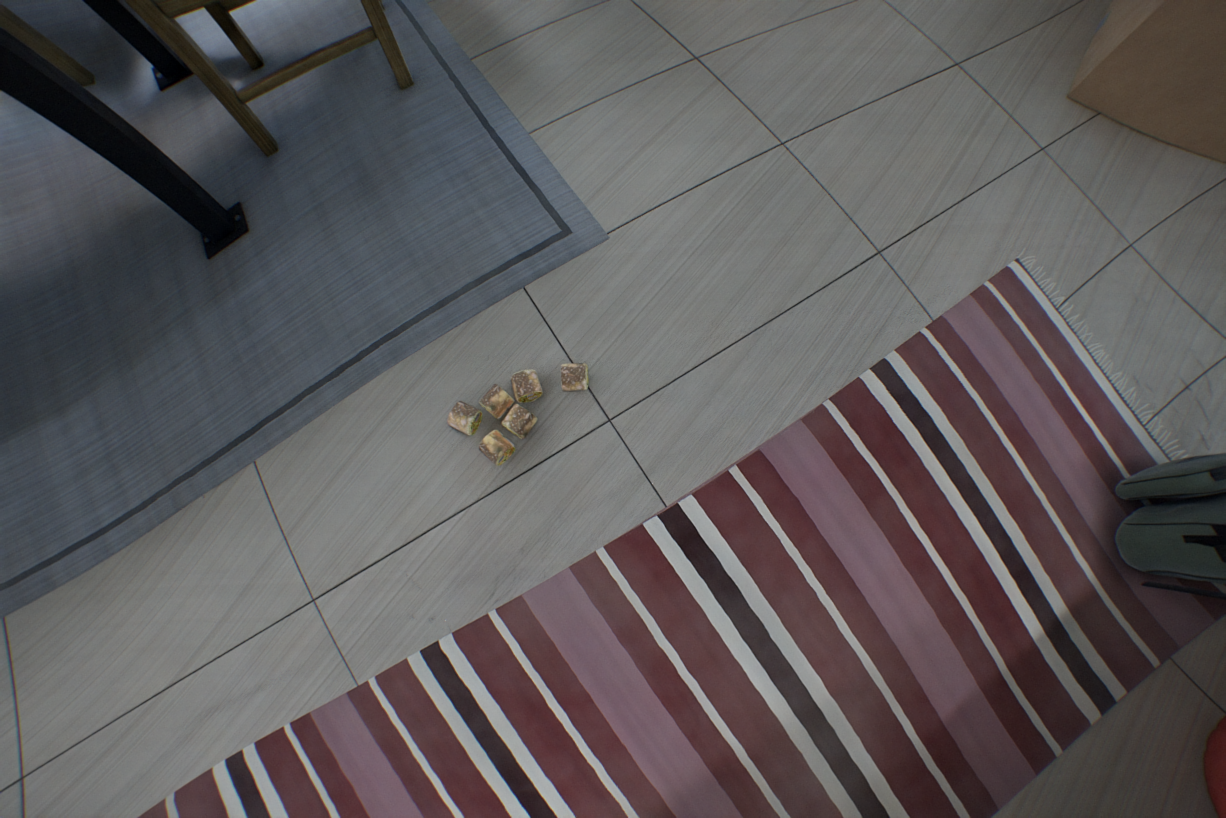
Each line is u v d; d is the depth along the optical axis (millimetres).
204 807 789
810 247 1063
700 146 1133
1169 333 1002
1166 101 1080
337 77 1228
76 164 1194
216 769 807
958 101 1178
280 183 1140
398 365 1014
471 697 848
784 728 823
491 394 945
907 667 842
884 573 889
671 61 1207
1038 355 988
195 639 874
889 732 812
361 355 1016
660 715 837
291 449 974
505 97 1186
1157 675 820
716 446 961
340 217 1104
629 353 1010
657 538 917
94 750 822
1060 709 805
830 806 780
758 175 1111
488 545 923
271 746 817
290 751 816
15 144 1214
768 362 1000
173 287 1077
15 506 943
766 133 1142
